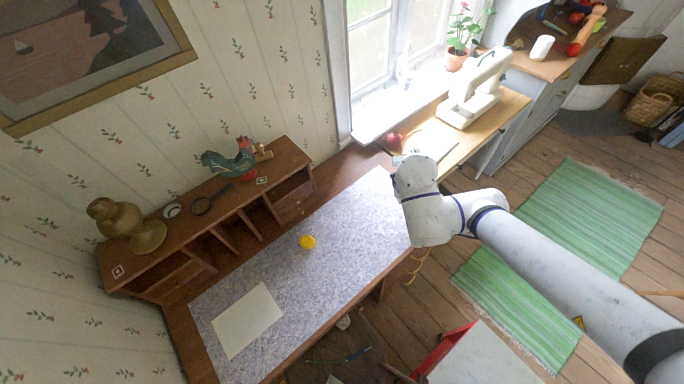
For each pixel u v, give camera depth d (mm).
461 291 1562
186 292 933
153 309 914
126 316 767
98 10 497
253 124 900
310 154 1199
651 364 273
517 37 1482
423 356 1390
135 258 745
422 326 1473
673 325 285
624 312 314
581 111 2341
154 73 613
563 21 1630
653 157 1990
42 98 521
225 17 650
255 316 881
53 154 595
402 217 1051
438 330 1454
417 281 1618
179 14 588
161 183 814
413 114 1420
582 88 2214
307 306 887
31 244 625
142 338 767
